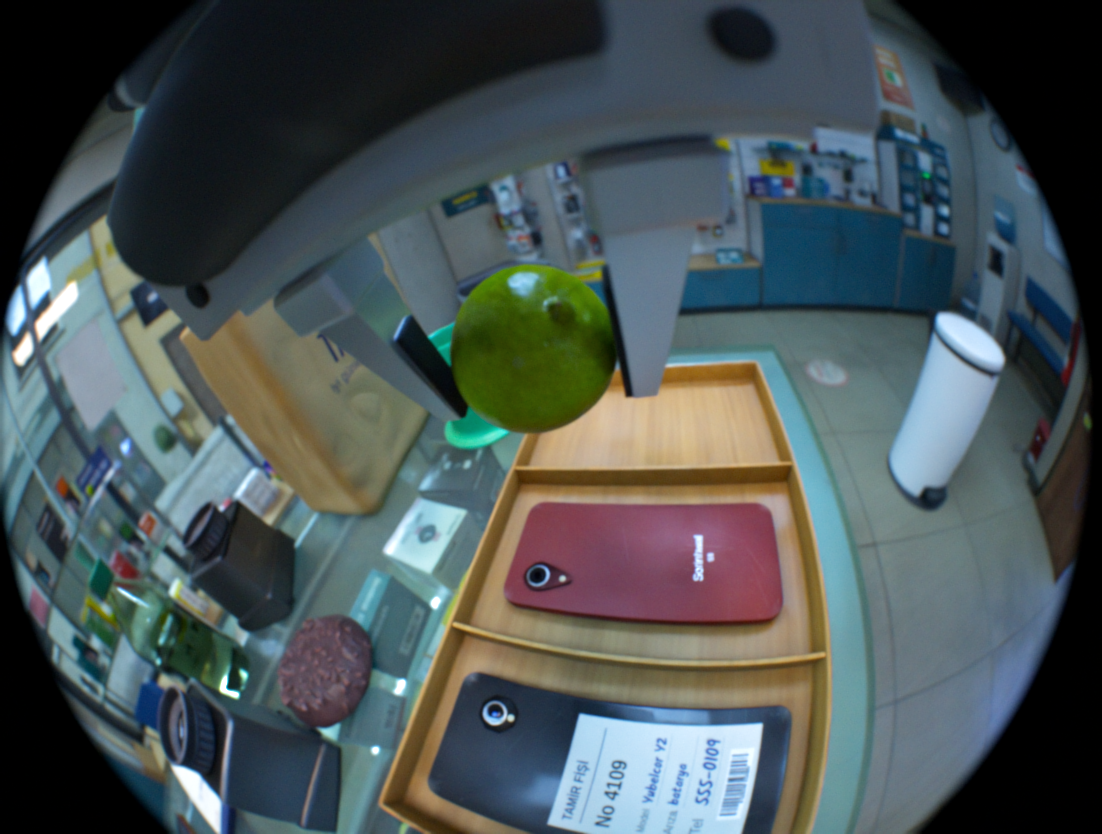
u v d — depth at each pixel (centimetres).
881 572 71.0
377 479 28.8
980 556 43.7
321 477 25.5
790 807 5.1
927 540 66.3
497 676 15.1
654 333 6.0
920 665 39.1
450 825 8.3
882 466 98.1
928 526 69.3
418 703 12.9
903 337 146.8
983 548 44.2
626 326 5.9
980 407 44.3
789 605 13.2
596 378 7.2
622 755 9.8
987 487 56.1
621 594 16.3
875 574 71.8
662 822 6.7
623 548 18.3
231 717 7.2
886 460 98.8
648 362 6.8
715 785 7.4
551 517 21.5
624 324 5.9
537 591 17.8
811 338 177.4
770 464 18.2
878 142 101.7
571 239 253.7
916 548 67.6
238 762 5.5
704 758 8.6
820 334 177.7
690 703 11.5
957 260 116.0
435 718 13.6
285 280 5.1
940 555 58.8
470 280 194.6
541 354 6.5
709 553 16.4
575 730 11.4
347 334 6.4
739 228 207.6
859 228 141.3
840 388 138.6
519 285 6.7
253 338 17.2
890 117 72.5
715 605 14.1
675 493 21.1
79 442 38.9
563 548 19.5
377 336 6.4
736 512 17.6
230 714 7.3
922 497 77.3
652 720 10.8
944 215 91.0
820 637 10.4
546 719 12.1
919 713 27.0
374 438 29.2
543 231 256.1
